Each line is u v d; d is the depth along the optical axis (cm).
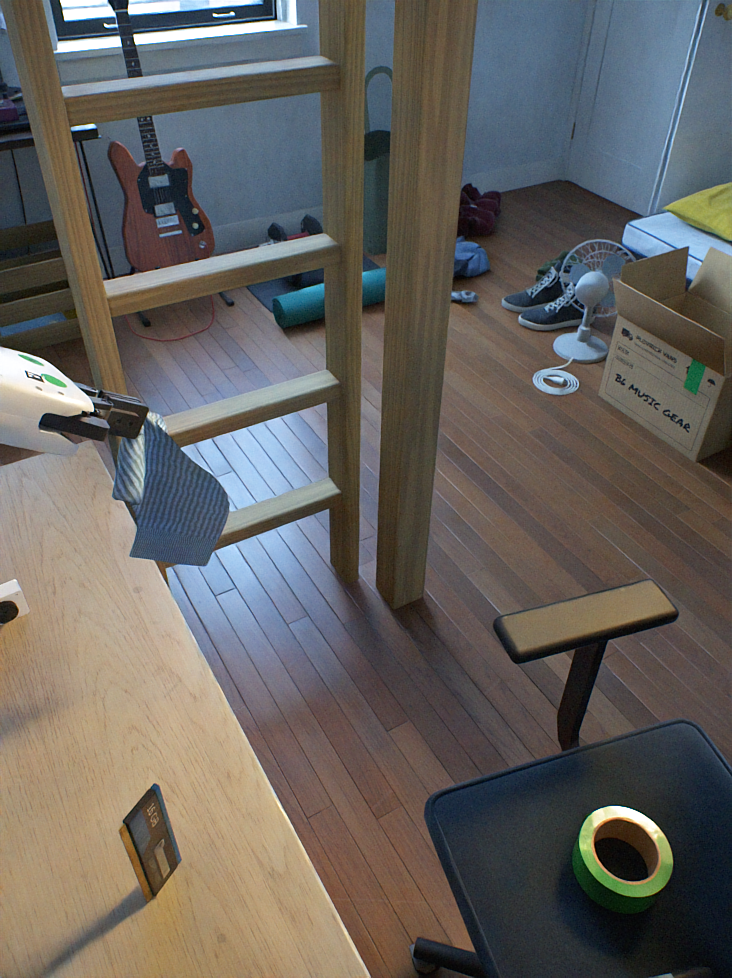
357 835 149.9
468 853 101.5
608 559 205.7
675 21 329.9
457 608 192.5
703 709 171.8
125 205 279.4
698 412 229.1
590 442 243.5
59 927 68.0
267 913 69.1
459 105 120.6
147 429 71.3
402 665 179.6
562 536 211.9
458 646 183.8
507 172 395.1
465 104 121.0
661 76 343.9
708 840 102.6
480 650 183.0
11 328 284.7
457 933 137.1
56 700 85.1
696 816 105.0
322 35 124.2
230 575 199.7
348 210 136.3
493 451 239.4
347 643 184.1
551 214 378.9
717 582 200.0
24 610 93.6
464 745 164.5
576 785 107.6
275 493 223.6
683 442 237.7
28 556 101.2
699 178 297.9
